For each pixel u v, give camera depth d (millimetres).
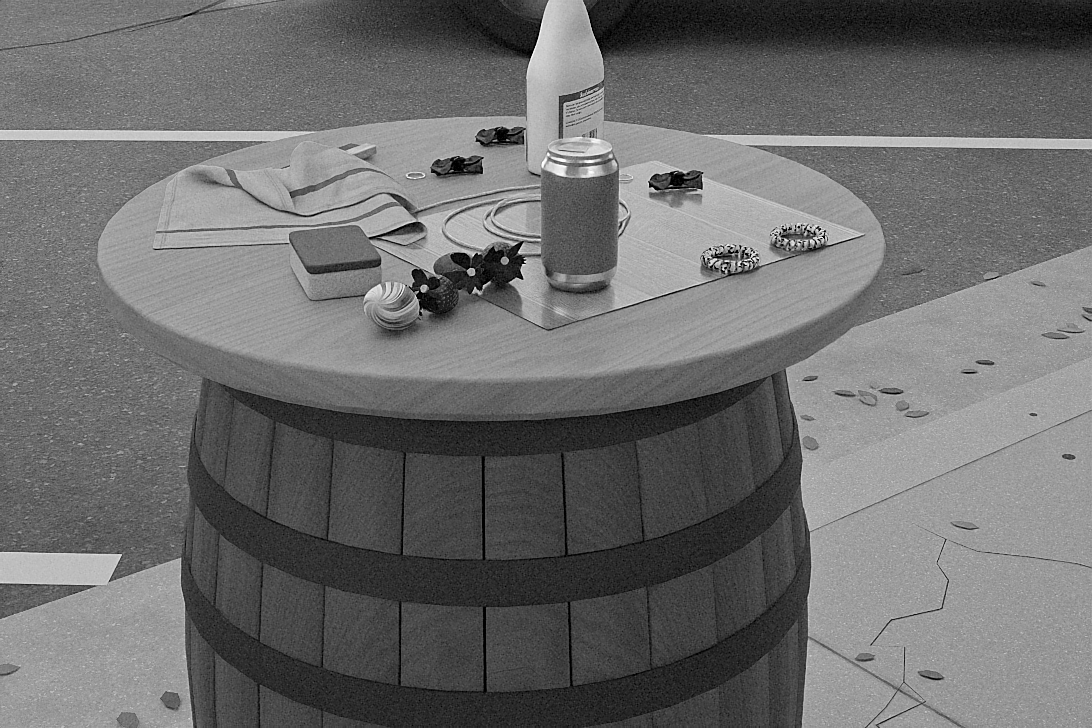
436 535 1501
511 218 1697
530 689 1534
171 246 1628
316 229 1576
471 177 1820
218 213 1698
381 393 1369
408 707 1542
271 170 1781
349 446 1508
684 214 1707
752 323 1458
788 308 1488
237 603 1622
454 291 1466
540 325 1451
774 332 1440
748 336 1432
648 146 1920
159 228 1674
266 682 1607
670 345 1416
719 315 1474
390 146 1922
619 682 1549
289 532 1551
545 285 1534
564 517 1514
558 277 1510
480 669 1528
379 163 1865
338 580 1533
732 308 1488
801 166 1854
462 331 1443
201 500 1662
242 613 1619
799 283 1541
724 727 1637
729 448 1578
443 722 1540
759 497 1617
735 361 1414
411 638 1528
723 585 1595
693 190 1775
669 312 1480
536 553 1504
